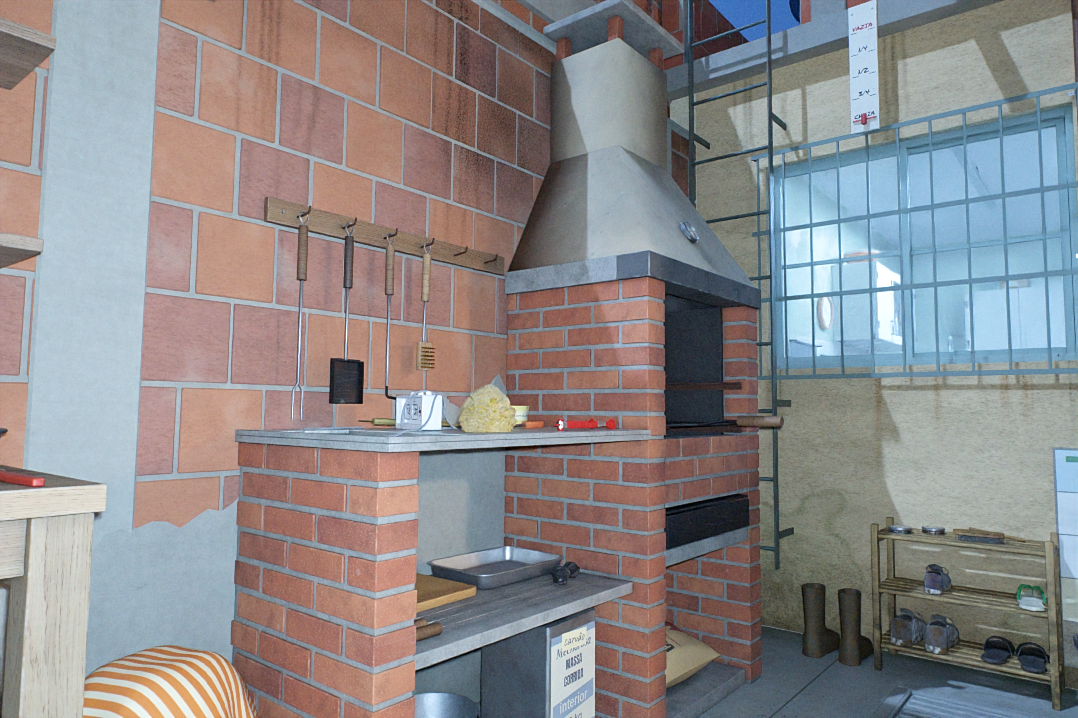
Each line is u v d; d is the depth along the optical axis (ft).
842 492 9.867
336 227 6.077
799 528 10.206
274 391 5.671
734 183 11.191
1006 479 8.674
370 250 6.454
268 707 4.903
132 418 4.826
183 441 5.093
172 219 5.108
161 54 5.085
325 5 6.188
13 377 4.346
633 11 8.032
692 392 8.769
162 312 5.019
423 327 6.704
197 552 5.122
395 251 6.634
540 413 7.440
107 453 4.698
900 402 9.474
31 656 2.839
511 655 6.221
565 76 8.488
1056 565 8.204
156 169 5.036
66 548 2.948
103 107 4.766
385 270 6.578
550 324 7.419
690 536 7.120
